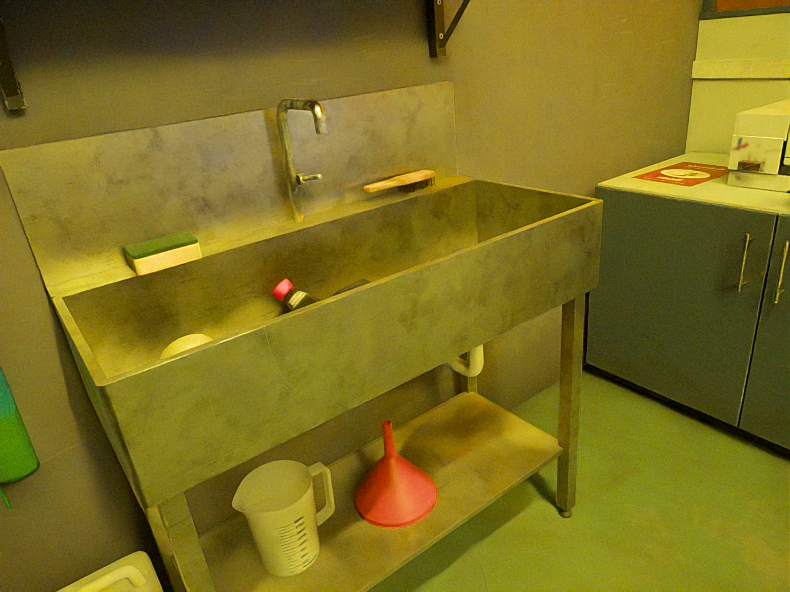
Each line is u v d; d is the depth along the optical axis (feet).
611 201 6.003
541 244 3.651
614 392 6.759
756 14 6.243
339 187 4.370
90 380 2.505
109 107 3.329
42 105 3.131
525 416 6.497
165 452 2.481
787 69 6.154
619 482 5.435
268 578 3.878
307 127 4.073
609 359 6.697
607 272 6.330
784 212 4.777
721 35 6.598
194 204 3.744
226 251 3.685
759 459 5.538
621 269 6.171
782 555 4.545
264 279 3.905
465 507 4.302
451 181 4.849
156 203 3.599
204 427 2.562
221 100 3.701
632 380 6.525
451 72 4.755
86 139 3.270
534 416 6.482
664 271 5.768
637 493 5.288
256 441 2.752
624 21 5.915
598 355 6.812
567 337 4.368
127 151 3.416
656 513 5.054
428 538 4.067
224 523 4.375
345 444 5.206
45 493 3.720
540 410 6.574
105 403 2.276
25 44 3.011
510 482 4.498
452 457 4.828
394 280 2.994
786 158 5.128
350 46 4.140
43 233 3.271
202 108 3.643
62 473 3.750
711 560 4.566
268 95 3.878
